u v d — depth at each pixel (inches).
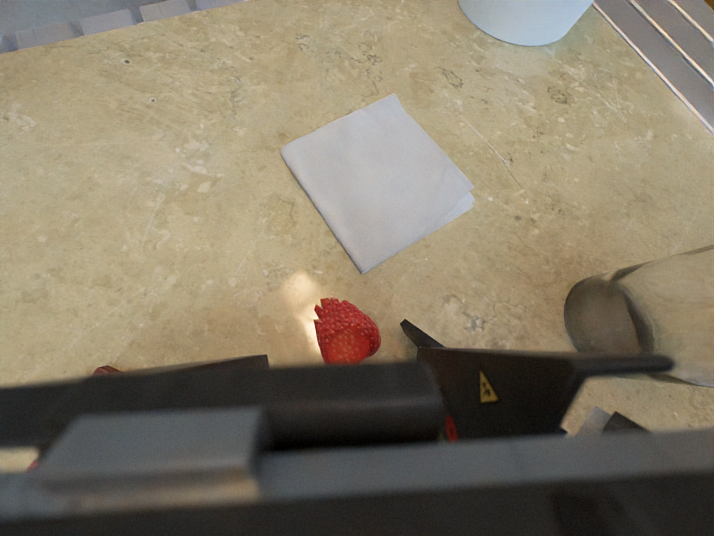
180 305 7.09
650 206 9.16
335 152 8.46
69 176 7.83
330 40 10.10
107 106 8.57
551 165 9.31
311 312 7.30
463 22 10.95
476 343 7.42
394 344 7.24
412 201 8.29
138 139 8.33
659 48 11.60
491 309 7.72
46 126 8.21
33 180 7.71
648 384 7.48
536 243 8.42
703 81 11.24
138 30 9.52
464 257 8.10
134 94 8.77
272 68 9.52
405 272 7.82
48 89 8.57
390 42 10.32
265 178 8.30
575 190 9.09
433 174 8.62
